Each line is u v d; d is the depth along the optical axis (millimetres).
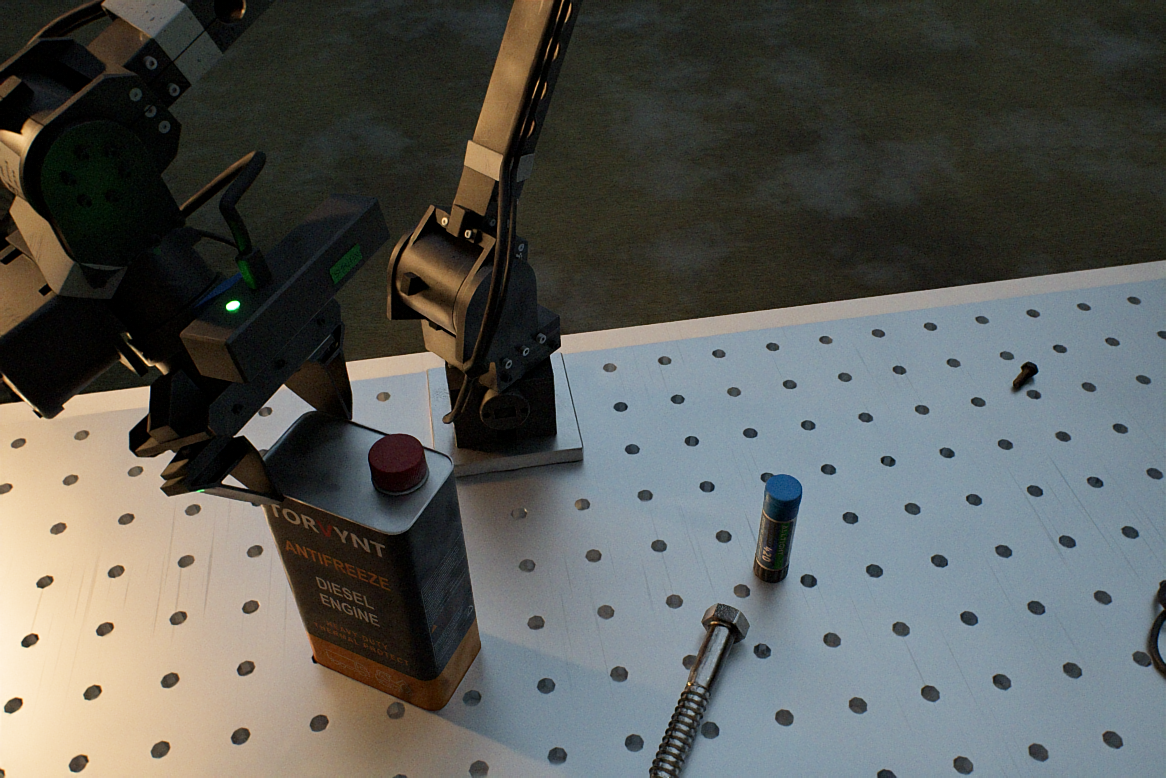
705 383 946
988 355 967
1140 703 713
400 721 711
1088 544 809
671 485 859
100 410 938
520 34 720
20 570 808
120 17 512
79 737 707
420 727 707
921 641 749
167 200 524
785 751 691
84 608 782
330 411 653
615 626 762
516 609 774
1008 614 765
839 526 826
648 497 862
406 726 708
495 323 722
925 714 709
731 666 737
